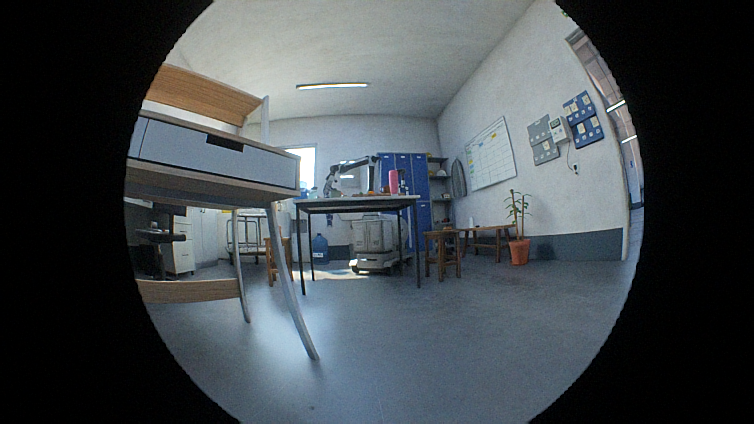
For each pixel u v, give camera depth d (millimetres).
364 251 2486
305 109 3884
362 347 759
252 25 1473
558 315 624
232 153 457
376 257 2406
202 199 493
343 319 1090
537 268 1578
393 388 461
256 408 248
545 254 1814
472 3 1452
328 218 3874
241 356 507
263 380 406
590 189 1195
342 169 2374
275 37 1853
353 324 1020
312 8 1540
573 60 980
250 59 2093
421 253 3760
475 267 2264
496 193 2788
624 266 598
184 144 312
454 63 2735
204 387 204
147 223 1110
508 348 553
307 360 611
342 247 3979
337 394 421
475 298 1241
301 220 3688
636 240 803
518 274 1569
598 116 934
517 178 2322
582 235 1293
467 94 3233
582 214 1308
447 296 1393
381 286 1876
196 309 769
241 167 486
